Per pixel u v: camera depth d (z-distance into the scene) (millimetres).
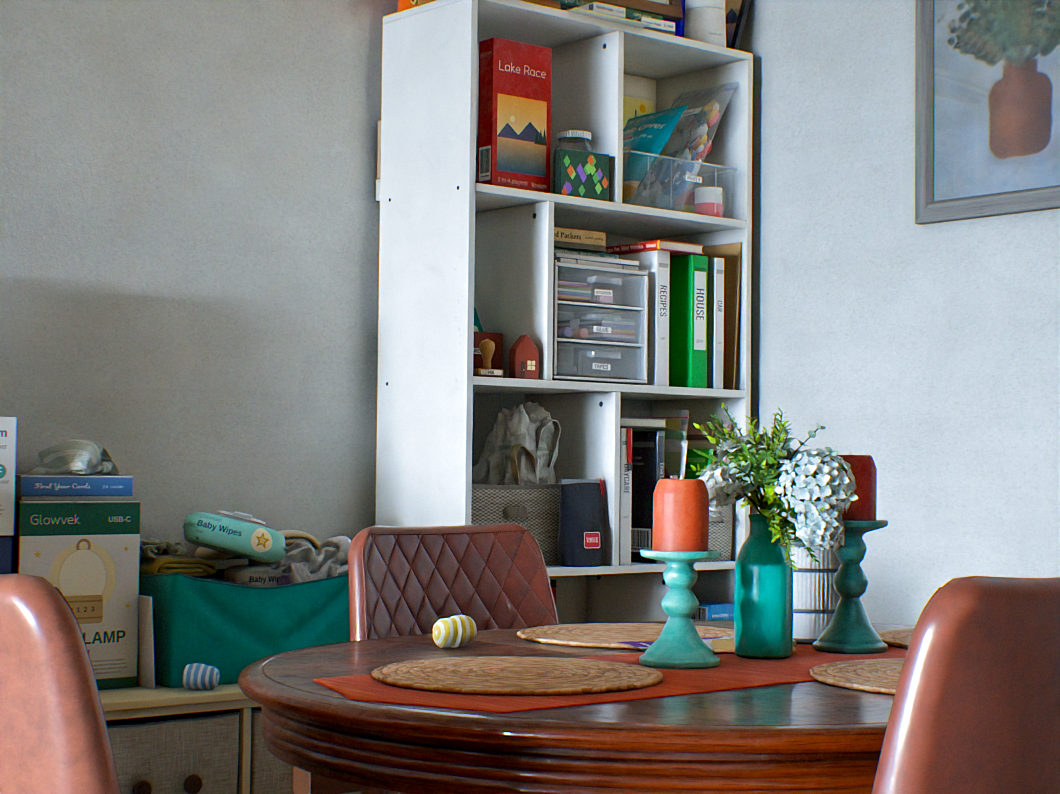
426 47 3648
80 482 3135
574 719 1841
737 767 1812
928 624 1606
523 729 1819
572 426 3868
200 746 3099
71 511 3112
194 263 3523
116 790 1496
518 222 3732
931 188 3694
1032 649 1657
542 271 3668
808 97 3982
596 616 4070
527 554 3013
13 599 1487
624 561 3786
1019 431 3536
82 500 3141
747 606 2442
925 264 3723
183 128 3514
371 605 2751
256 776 3172
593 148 3847
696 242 4159
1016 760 1659
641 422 3845
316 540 3515
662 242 3854
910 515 3730
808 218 3969
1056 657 1683
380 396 3729
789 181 4016
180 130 3510
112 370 3403
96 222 3389
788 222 4014
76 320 3358
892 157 3798
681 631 2335
